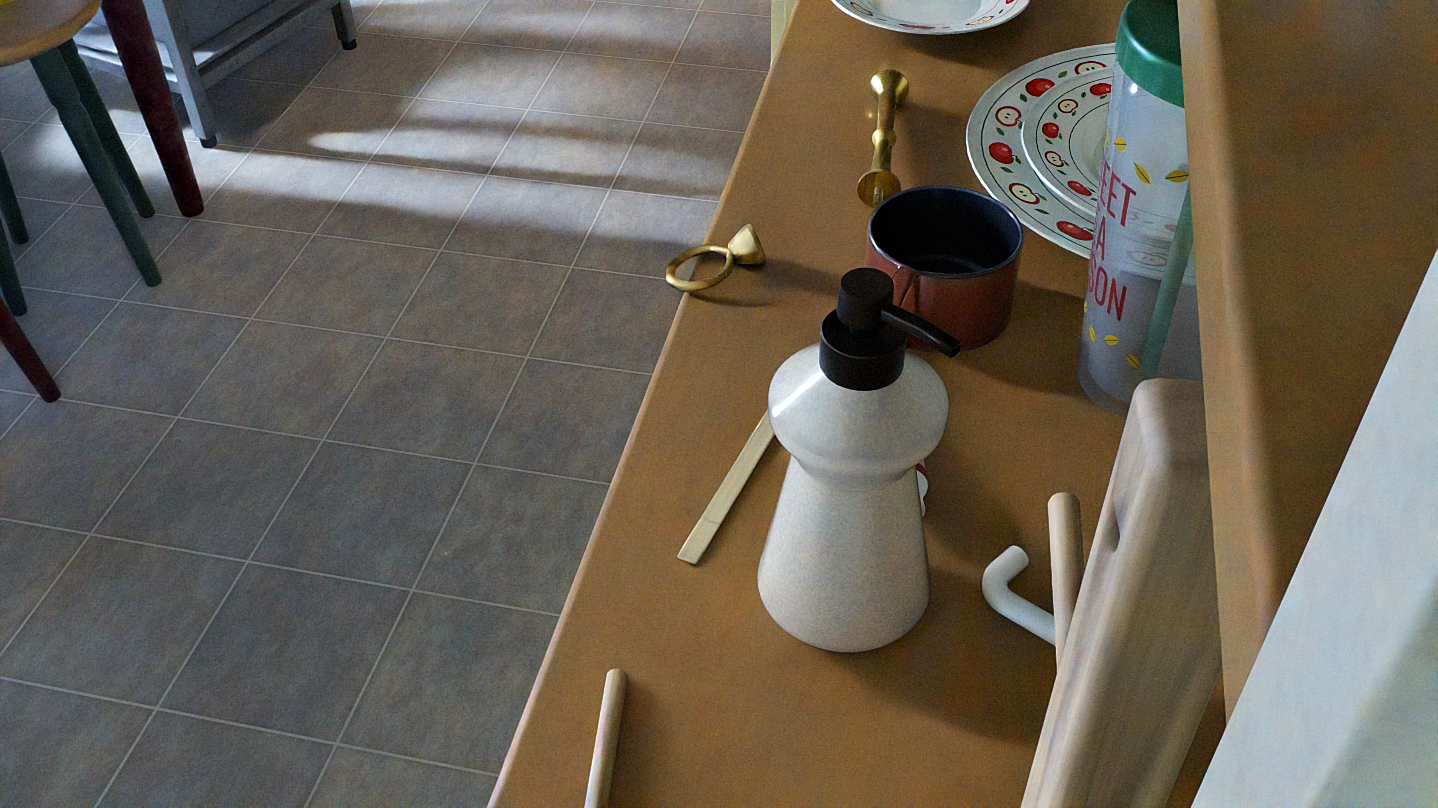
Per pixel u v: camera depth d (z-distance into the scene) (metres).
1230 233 0.204
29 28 1.832
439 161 2.404
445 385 1.961
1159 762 0.288
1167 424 0.236
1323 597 0.094
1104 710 0.277
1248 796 0.107
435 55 2.692
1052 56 0.881
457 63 2.666
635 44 2.713
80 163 2.417
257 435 1.890
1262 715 0.106
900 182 0.814
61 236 2.252
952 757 0.521
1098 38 0.943
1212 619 0.254
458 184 2.349
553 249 2.204
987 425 0.657
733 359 0.696
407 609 1.657
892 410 0.476
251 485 1.818
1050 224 0.747
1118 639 0.261
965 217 0.727
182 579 1.698
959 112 0.873
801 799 0.509
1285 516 0.160
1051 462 0.638
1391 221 0.204
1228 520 0.173
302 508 1.785
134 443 1.882
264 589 1.684
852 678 0.549
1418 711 0.082
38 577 1.704
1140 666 0.266
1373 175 0.213
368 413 1.920
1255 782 0.105
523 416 1.910
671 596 0.582
